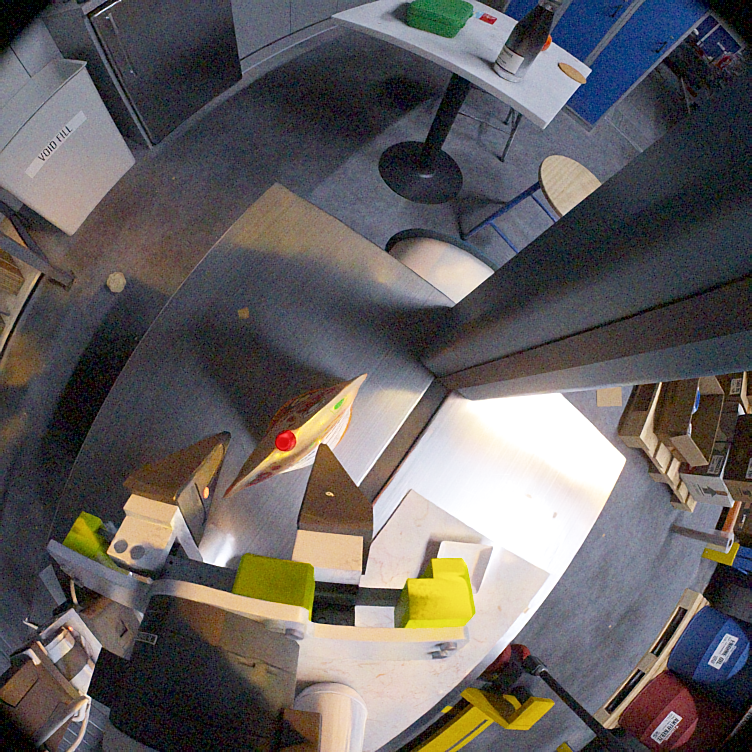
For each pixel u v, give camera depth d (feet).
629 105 5.672
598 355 0.457
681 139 0.206
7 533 2.667
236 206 3.737
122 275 3.316
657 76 7.137
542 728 3.676
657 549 4.309
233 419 1.063
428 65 4.492
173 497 0.339
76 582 0.273
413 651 0.291
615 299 0.346
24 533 2.770
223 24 2.451
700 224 0.182
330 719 0.763
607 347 0.425
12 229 2.573
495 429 1.193
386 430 1.135
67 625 0.604
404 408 1.150
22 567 2.654
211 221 3.674
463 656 1.088
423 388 1.166
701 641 3.202
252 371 1.087
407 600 0.294
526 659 3.015
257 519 1.044
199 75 3.036
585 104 4.371
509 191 4.356
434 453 1.152
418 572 1.098
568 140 4.787
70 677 0.394
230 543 1.020
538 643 3.817
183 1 1.625
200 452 0.448
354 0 3.662
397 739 1.001
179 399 1.039
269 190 1.148
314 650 0.294
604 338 0.415
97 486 0.950
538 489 1.201
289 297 1.126
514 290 0.551
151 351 1.035
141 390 1.017
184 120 3.717
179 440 1.026
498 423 1.197
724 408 3.553
